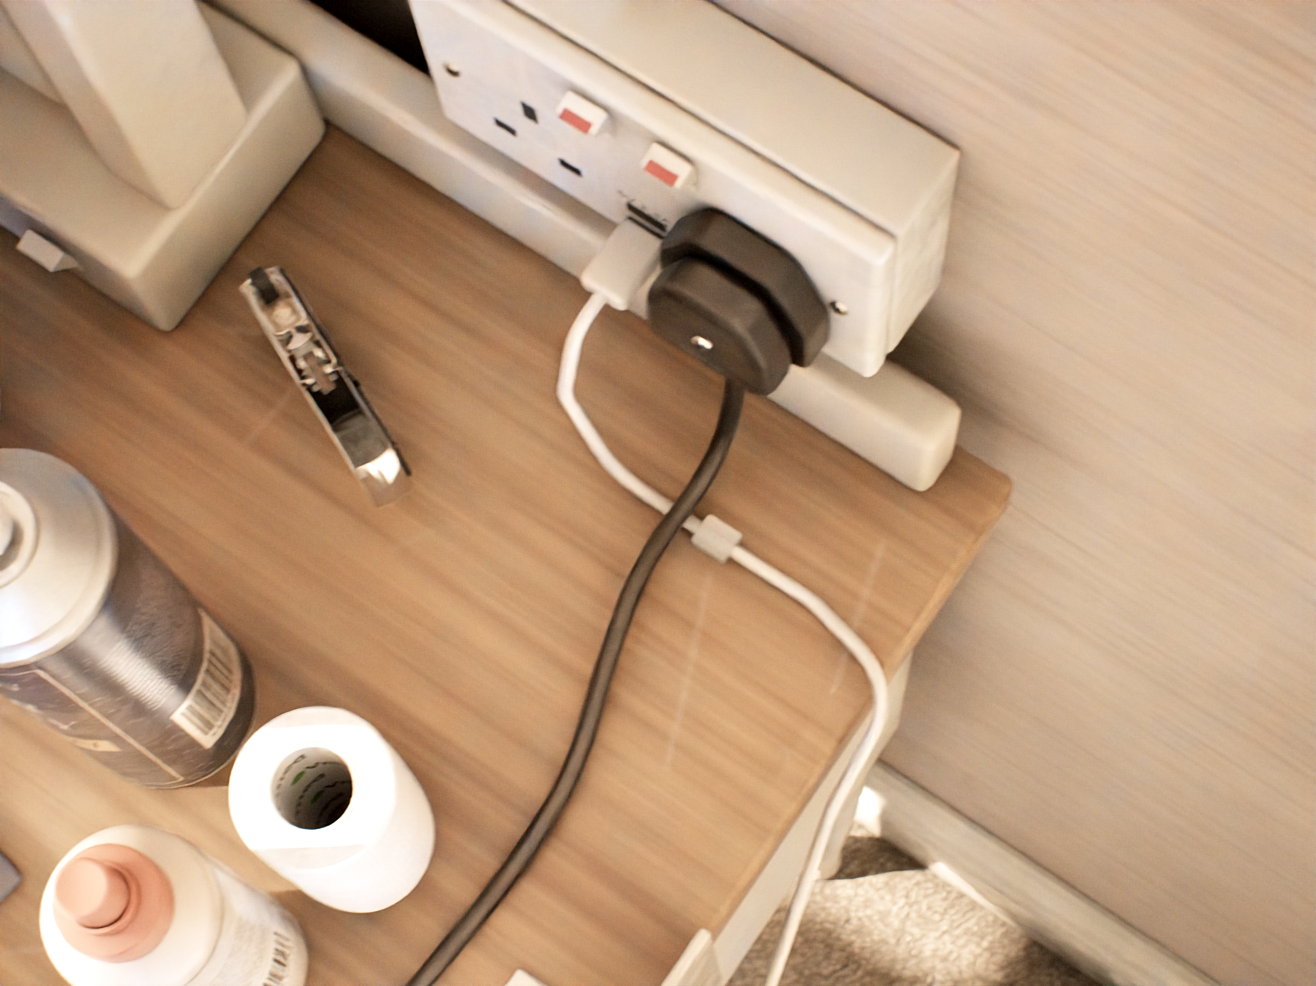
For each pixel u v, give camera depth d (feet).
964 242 2.165
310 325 2.369
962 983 4.745
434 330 2.515
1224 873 3.591
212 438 2.493
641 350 2.497
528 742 2.387
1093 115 1.812
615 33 2.044
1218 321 1.985
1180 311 2.013
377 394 2.498
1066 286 2.111
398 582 2.440
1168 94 1.717
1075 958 4.663
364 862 2.143
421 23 2.145
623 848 2.352
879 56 1.947
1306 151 1.669
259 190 2.509
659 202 2.168
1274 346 1.962
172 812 2.385
